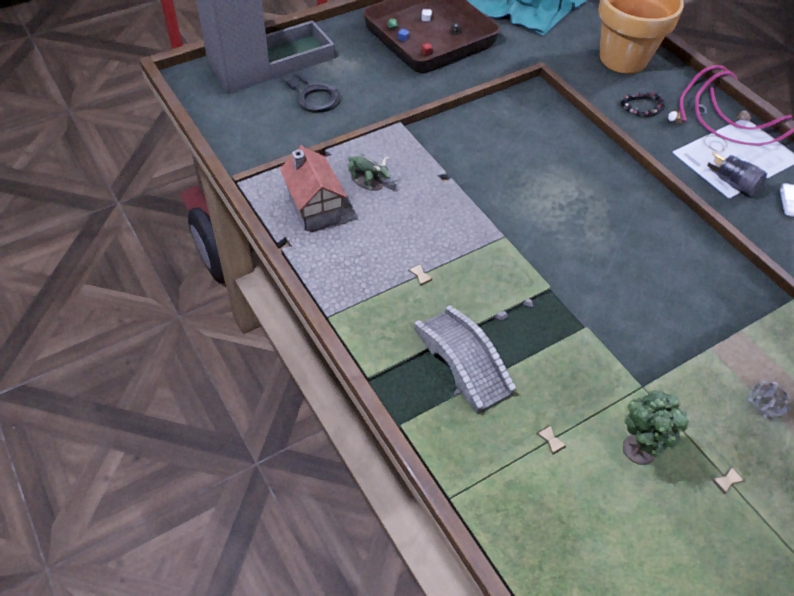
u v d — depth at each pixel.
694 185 1.240
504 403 0.960
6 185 2.253
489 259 1.104
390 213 1.154
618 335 1.053
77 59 2.633
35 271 2.058
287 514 1.667
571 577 0.830
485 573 0.828
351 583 1.581
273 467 1.733
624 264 1.132
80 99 2.502
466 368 0.957
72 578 1.570
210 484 1.704
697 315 1.078
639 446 0.871
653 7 1.399
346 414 1.575
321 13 1.482
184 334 1.948
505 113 1.337
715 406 0.966
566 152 1.280
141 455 1.741
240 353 1.918
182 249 2.121
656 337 1.053
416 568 1.387
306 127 1.299
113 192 2.248
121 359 1.897
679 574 0.835
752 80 2.673
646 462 0.913
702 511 0.880
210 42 1.310
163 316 1.980
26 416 1.793
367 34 1.470
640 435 0.853
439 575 1.381
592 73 1.416
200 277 2.063
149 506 1.669
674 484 0.899
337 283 1.069
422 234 1.130
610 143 1.297
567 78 1.404
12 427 1.774
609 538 0.857
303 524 1.654
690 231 1.177
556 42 1.472
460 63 1.422
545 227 1.173
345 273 1.080
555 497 0.885
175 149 2.368
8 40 2.689
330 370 1.639
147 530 1.636
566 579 0.828
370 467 1.505
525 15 1.513
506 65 1.423
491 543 0.850
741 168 1.207
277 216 1.144
